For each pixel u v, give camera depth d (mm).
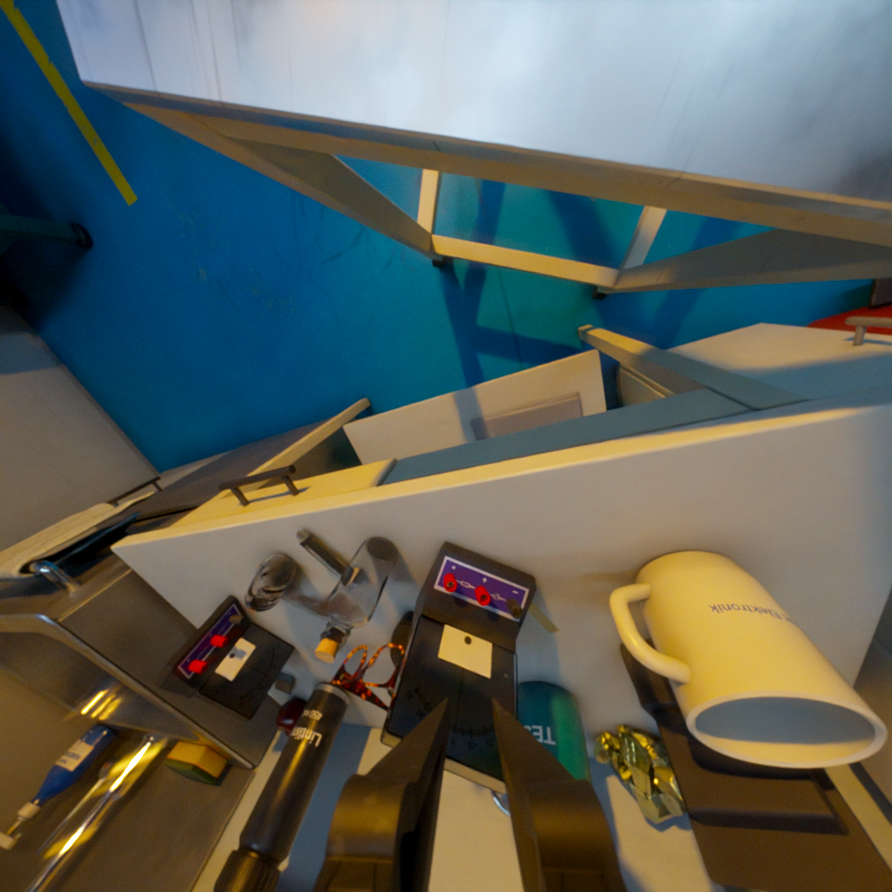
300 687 515
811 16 94
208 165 821
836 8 92
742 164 112
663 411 264
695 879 310
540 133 119
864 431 158
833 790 173
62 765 601
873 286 618
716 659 157
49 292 1142
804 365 461
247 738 538
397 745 112
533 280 788
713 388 266
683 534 210
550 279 779
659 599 201
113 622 417
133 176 877
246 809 496
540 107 116
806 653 148
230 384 1168
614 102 111
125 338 1170
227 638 373
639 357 421
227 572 376
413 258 823
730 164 112
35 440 1194
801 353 497
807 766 157
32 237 896
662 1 98
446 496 240
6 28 770
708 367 307
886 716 262
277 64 126
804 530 190
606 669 305
